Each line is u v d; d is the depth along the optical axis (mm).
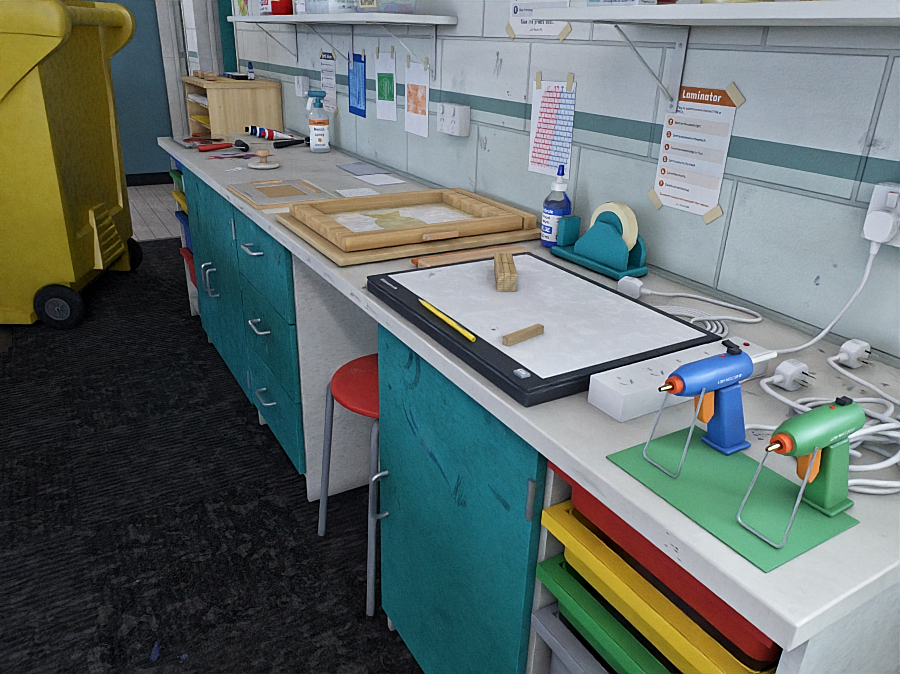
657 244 1316
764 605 553
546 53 1490
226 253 2153
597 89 1378
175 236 4292
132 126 5427
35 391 2430
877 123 935
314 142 2534
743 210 1140
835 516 654
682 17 893
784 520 646
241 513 1851
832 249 1021
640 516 663
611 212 1287
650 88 1261
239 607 1550
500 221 1494
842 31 952
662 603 720
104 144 3215
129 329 2953
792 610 545
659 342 958
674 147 1237
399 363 1147
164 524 1801
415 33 1955
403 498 1243
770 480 705
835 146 990
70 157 2859
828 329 1002
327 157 2463
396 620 1399
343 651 1448
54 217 2759
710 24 1070
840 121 977
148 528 1784
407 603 1325
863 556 606
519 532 909
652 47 1240
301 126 2915
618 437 776
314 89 2708
